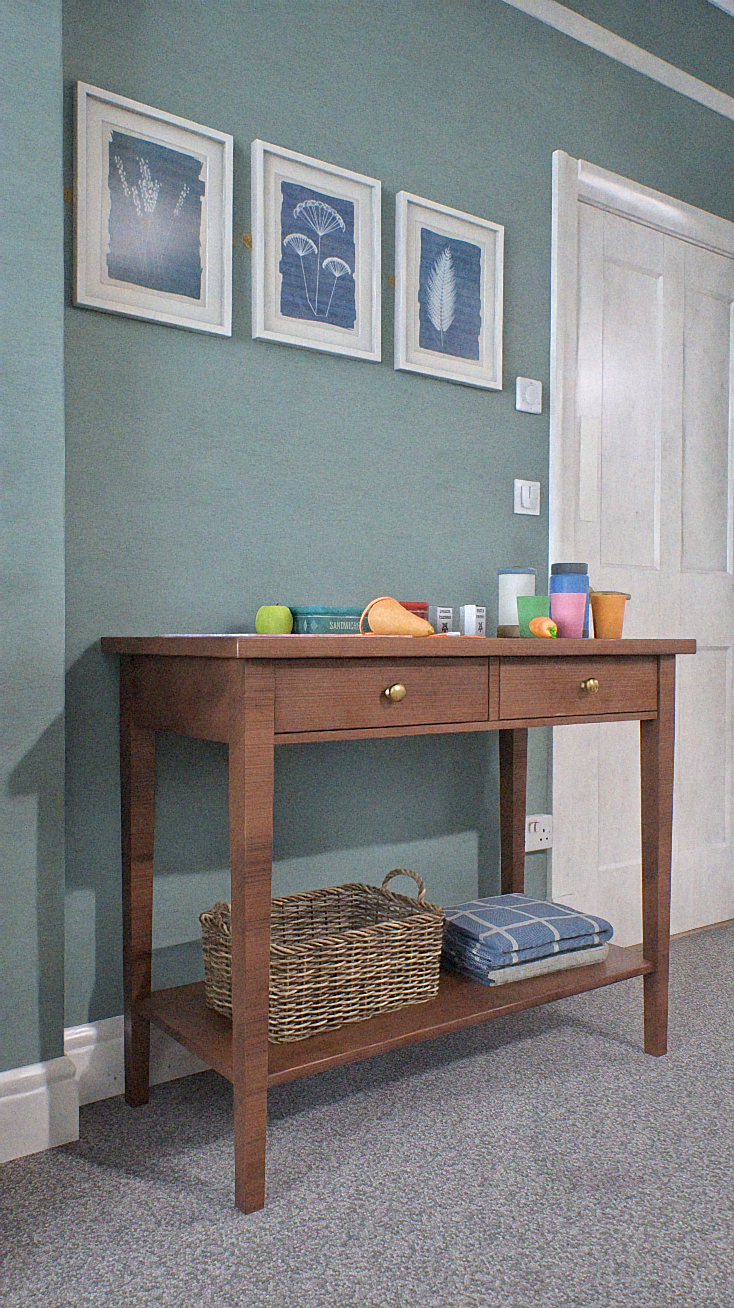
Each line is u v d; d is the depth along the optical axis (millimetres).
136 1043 1869
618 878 2810
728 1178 1638
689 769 3013
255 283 2075
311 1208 1543
